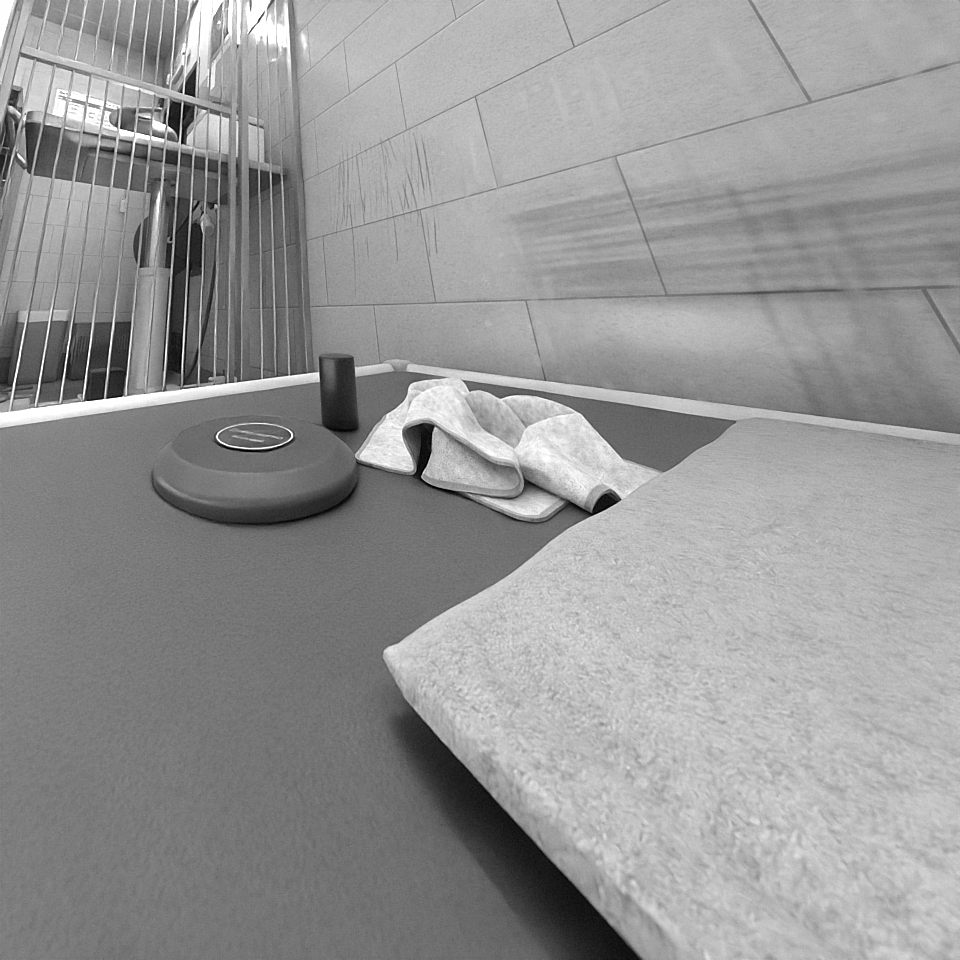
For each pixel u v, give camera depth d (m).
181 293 3.027
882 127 0.432
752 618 0.135
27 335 2.589
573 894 0.088
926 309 0.395
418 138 0.997
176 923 0.082
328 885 0.088
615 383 0.592
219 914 0.083
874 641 0.126
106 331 2.851
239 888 0.087
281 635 0.158
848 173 0.446
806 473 0.249
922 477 0.246
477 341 0.784
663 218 0.575
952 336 0.381
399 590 0.186
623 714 0.108
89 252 3.142
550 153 0.722
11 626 0.157
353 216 1.164
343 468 0.287
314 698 0.133
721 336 0.509
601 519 0.201
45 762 0.110
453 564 0.205
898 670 0.116
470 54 0.903
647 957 0.071
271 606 0.174
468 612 0.146
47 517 0.244
